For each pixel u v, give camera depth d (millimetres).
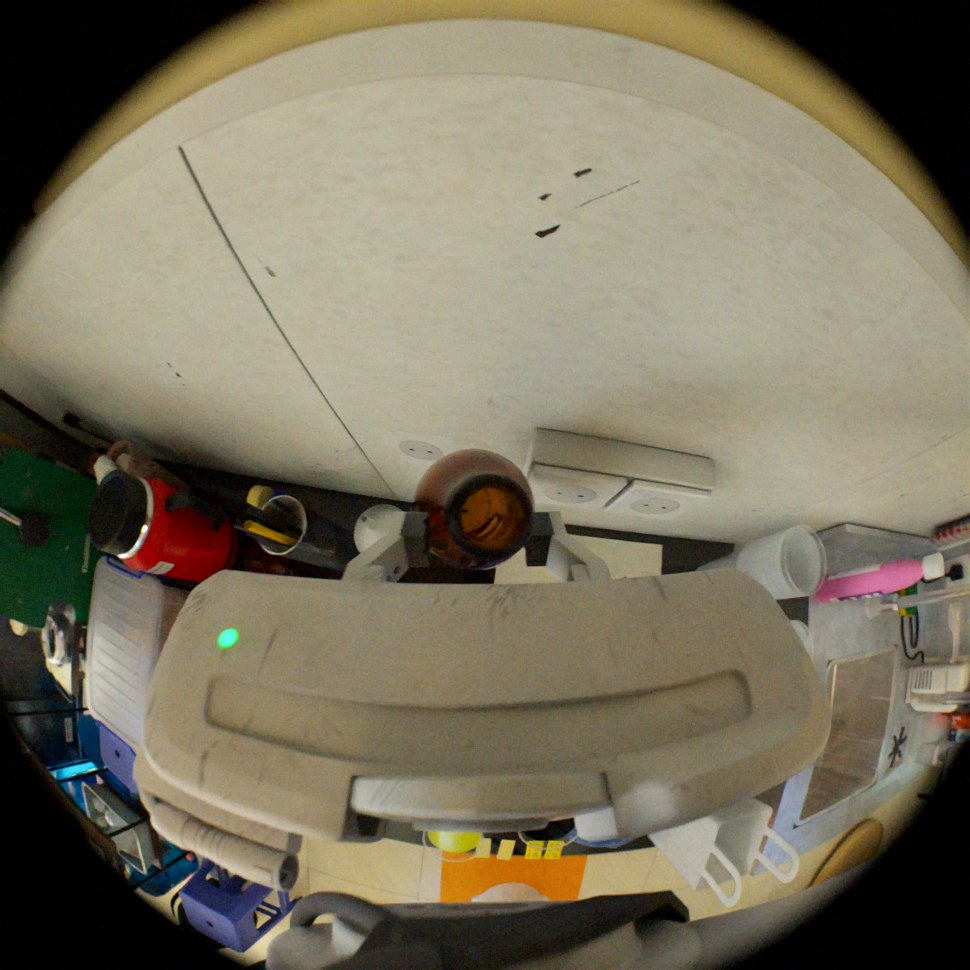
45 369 227
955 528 267
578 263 143
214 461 549
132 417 382
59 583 302
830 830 259
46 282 103
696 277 133
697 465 293
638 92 62
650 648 80
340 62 55
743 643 78
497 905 51
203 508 429
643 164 89
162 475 543
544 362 219
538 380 238
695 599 93
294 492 600
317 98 68
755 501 377
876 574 318
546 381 238
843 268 91
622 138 81
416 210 124
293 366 249
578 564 117
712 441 270
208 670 66
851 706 462
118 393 305
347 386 273
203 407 333
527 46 53
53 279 104
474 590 98
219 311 184
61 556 313
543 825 53
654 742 61
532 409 275
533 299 170
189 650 69
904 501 277
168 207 98
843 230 75
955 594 220
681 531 551
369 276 163
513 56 57
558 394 250
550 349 206
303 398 299
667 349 185
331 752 58
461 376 246
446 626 87
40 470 265
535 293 166
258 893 518
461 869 483
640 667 76
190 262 139
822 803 310
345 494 602
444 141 92
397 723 66
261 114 68
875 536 382
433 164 102
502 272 155
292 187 107
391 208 123
